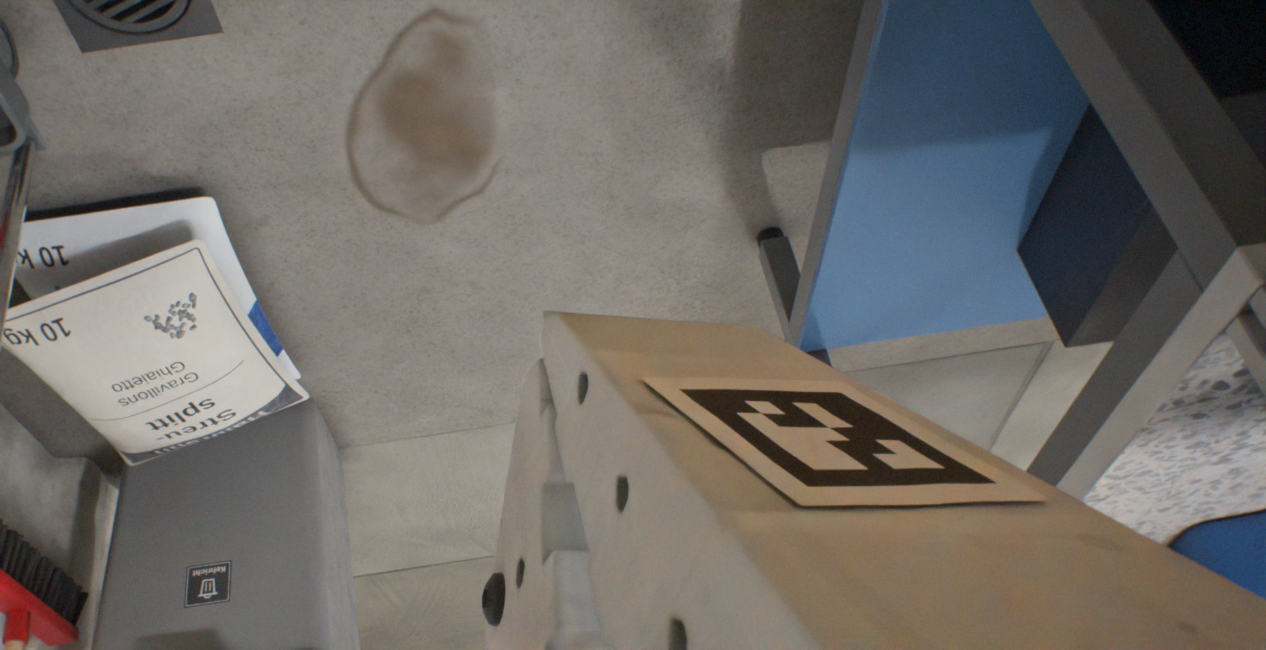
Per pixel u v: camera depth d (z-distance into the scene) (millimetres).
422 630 2779
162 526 1664
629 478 50
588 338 62
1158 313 637
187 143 1307
